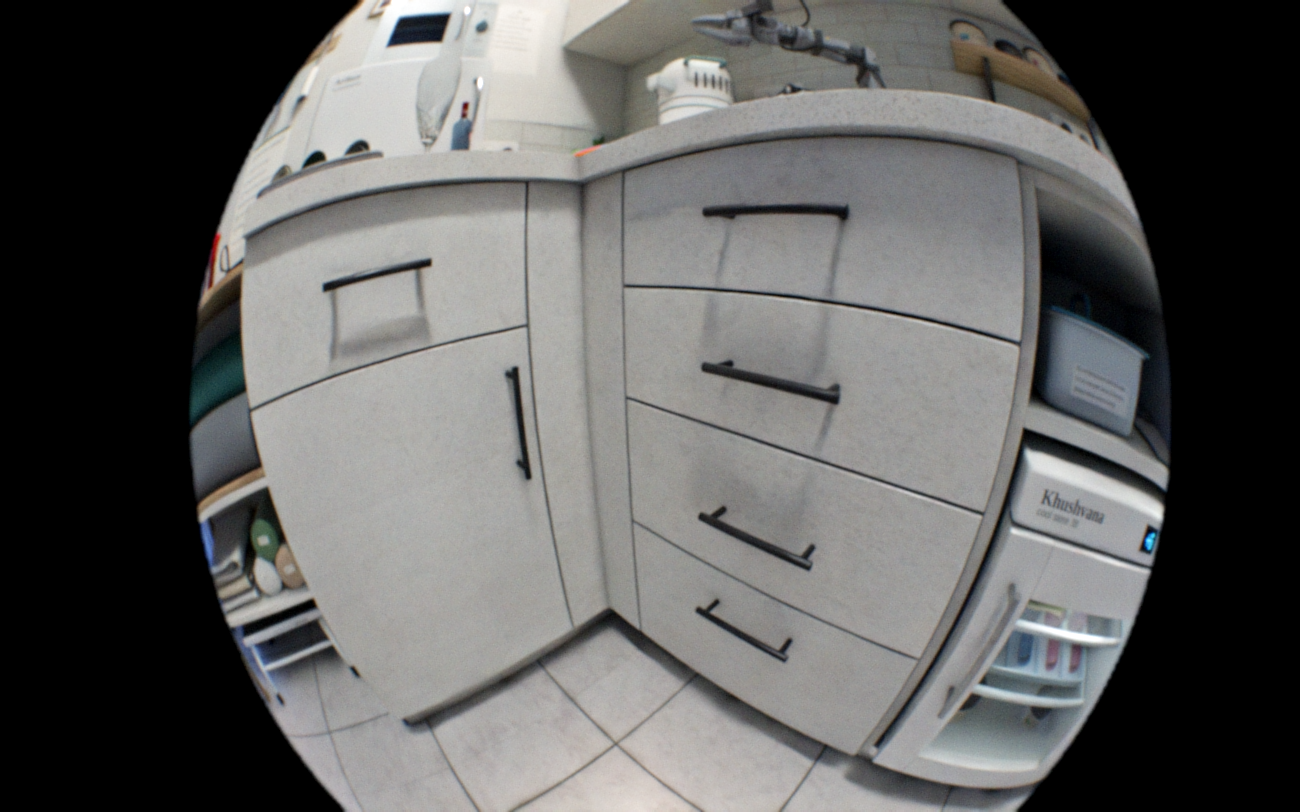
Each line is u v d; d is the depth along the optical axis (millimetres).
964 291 251
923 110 206
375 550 389
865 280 314
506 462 552
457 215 408
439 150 527
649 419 555
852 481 368
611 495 668
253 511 435
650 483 586
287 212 192
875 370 329
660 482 570
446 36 434
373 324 353
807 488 407
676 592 610
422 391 428
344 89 282
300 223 224
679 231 443
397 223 344
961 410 275
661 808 432
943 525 303
